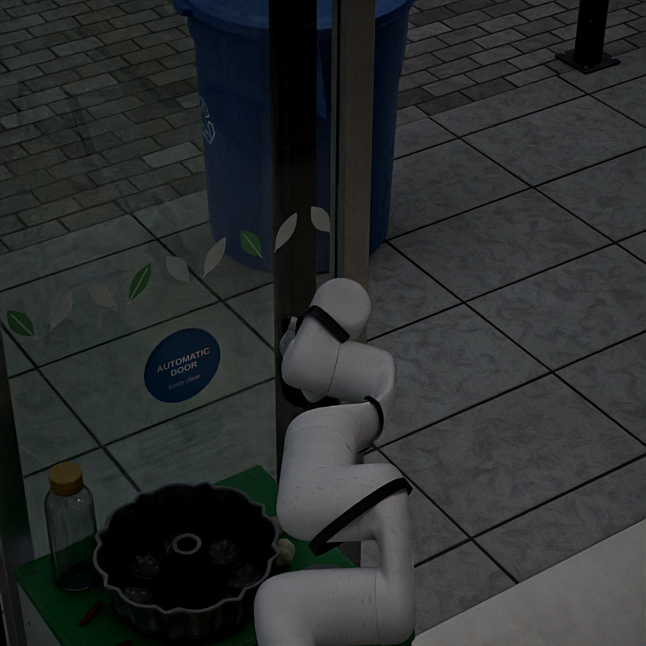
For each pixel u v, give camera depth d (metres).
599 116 5.565
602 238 4.903
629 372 4.337
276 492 2.381
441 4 6.350
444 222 4.978
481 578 3.682
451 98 5.678
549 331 4.495
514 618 3.574
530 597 3.629
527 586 3.658
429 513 3.863
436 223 4.973
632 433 4.122
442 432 4.121
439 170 5.248
